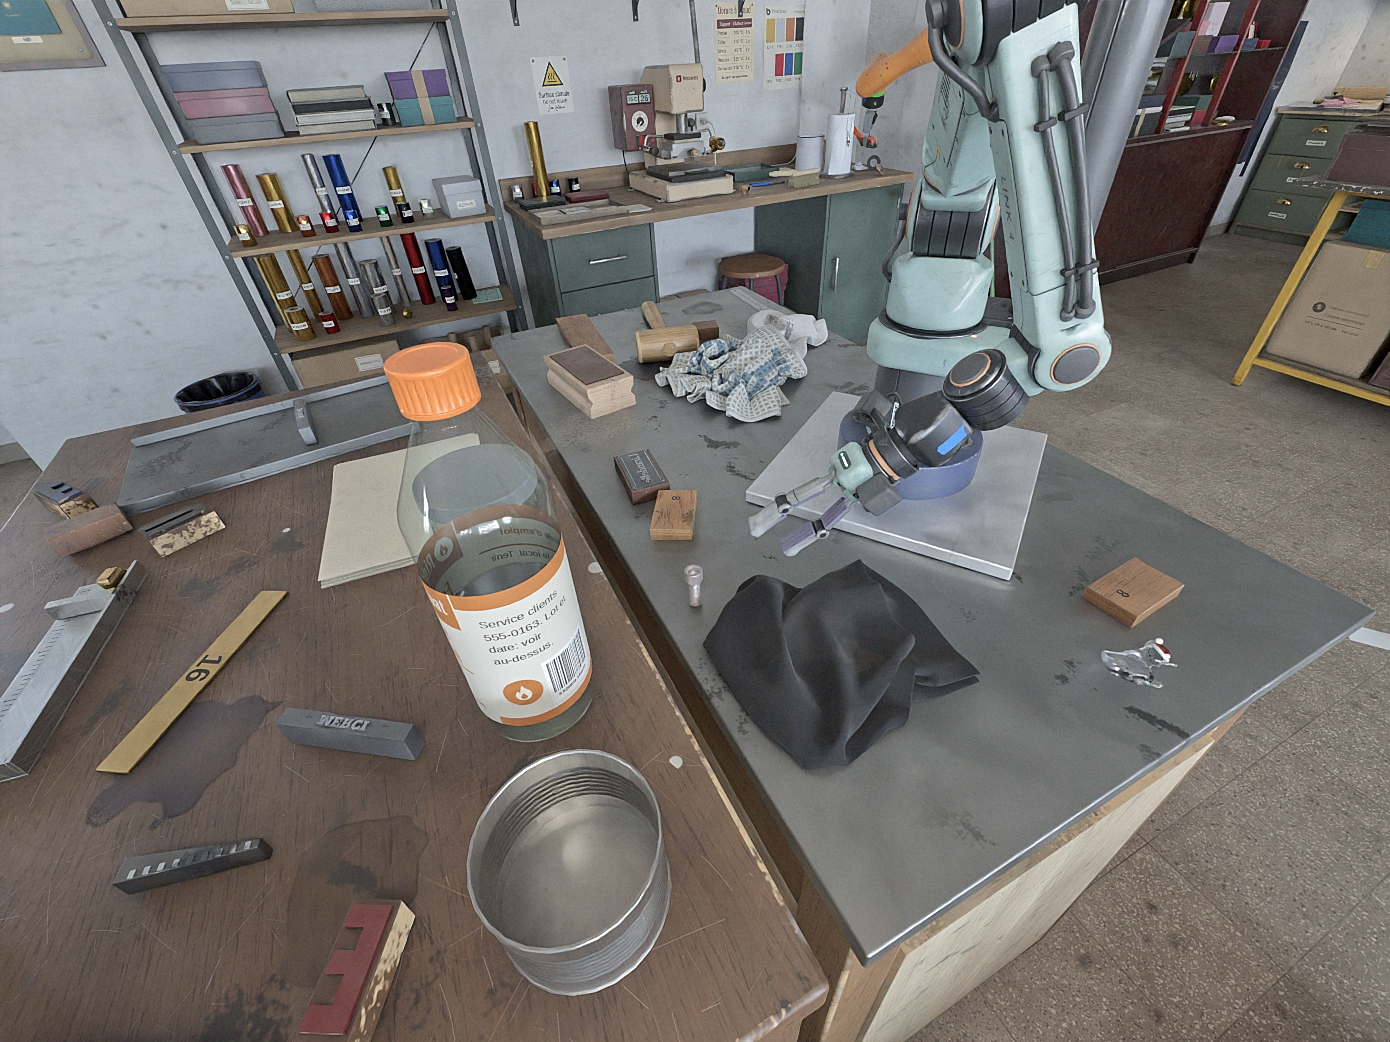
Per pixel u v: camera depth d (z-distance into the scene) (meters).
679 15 2.639
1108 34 0.479
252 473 0.642
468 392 0.263
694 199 2.540
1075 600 0.588
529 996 0.278
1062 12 0.301
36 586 0.525
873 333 0.648
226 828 0.347
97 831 0.349
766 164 2.956
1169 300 3.680
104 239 2.215
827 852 0.415
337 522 0.566
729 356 1.000
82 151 2.074
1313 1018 1.013
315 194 2.329
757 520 0.526
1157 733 0.473
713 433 0.877
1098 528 0.671
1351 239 2.392
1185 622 0.560
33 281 2.191
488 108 2.515
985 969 0.881
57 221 2.137
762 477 0.751
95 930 0.308
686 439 0.867
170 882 0.321
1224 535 0.652
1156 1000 1.041
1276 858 1.208
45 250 2.162
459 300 2.724
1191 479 2.225
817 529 0.544
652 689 0.409
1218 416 2.572
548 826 0.336
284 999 0.281
